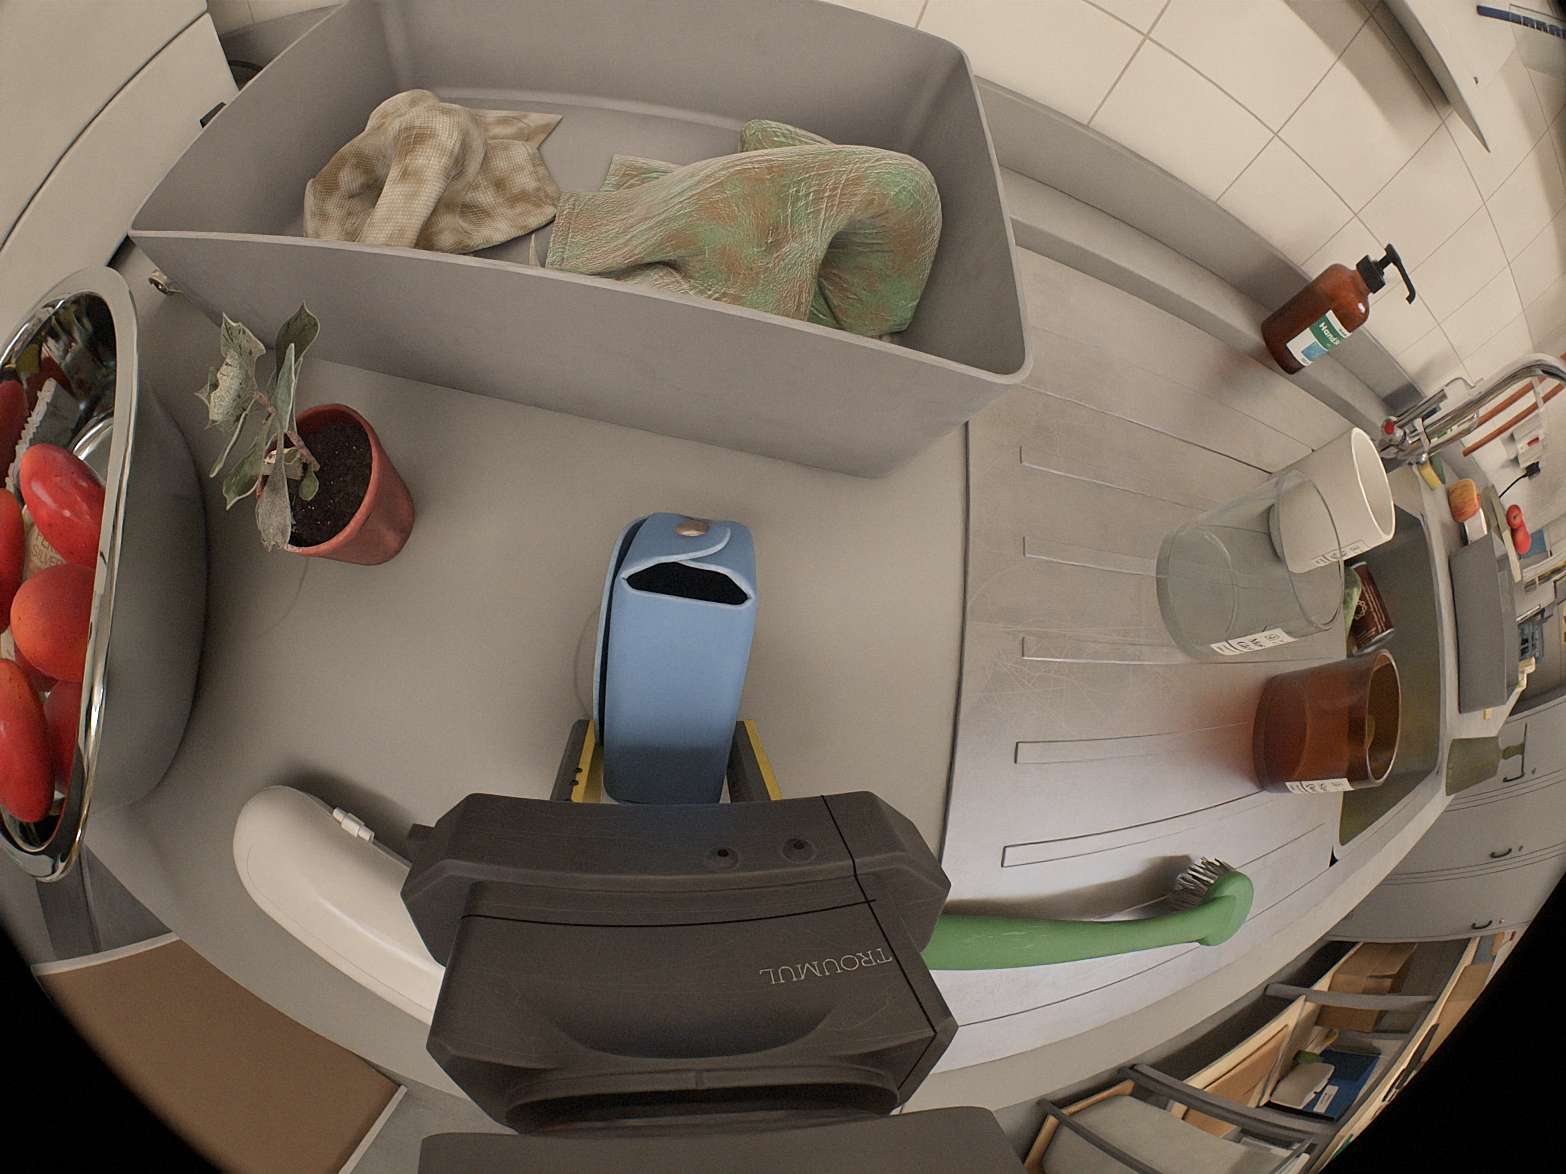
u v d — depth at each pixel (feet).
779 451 0.722
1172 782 0.655
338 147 0.802
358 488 0.511
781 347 0.492
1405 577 1.280
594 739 0.478
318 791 0.458
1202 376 1.055
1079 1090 2.029
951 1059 0.429
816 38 0.855
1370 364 1.334
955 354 0.664
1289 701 0.754
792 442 0.688
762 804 0.344
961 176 0.741
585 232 0.821
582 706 0.592
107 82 0.353
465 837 0.262
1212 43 0.746
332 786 0.467
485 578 0.628
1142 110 0.979
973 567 0.749
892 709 0.658
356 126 0.831
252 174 0.598
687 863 0.279
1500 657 0.723
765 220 0.796
